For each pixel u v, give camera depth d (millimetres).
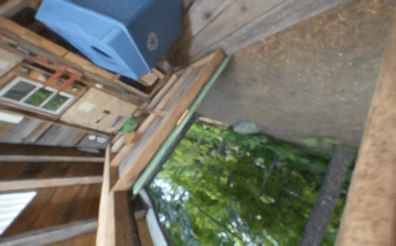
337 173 2375
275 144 4061
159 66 2153
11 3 1108
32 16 1565
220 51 1258
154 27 854
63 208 885
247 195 4748
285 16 806
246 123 3427
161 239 772
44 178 1049
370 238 182
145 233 845
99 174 1420
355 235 191
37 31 1503
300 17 783
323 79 1169
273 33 936
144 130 1476
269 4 777
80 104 1890
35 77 1595
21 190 965
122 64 911
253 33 991
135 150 1321
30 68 1523
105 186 1022
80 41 789
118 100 2173
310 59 1026
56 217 809
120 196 843
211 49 1323
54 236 666
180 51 1546
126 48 757
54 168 1331
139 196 1201
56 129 1849
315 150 3613
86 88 1910
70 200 968
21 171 1163
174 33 1112
